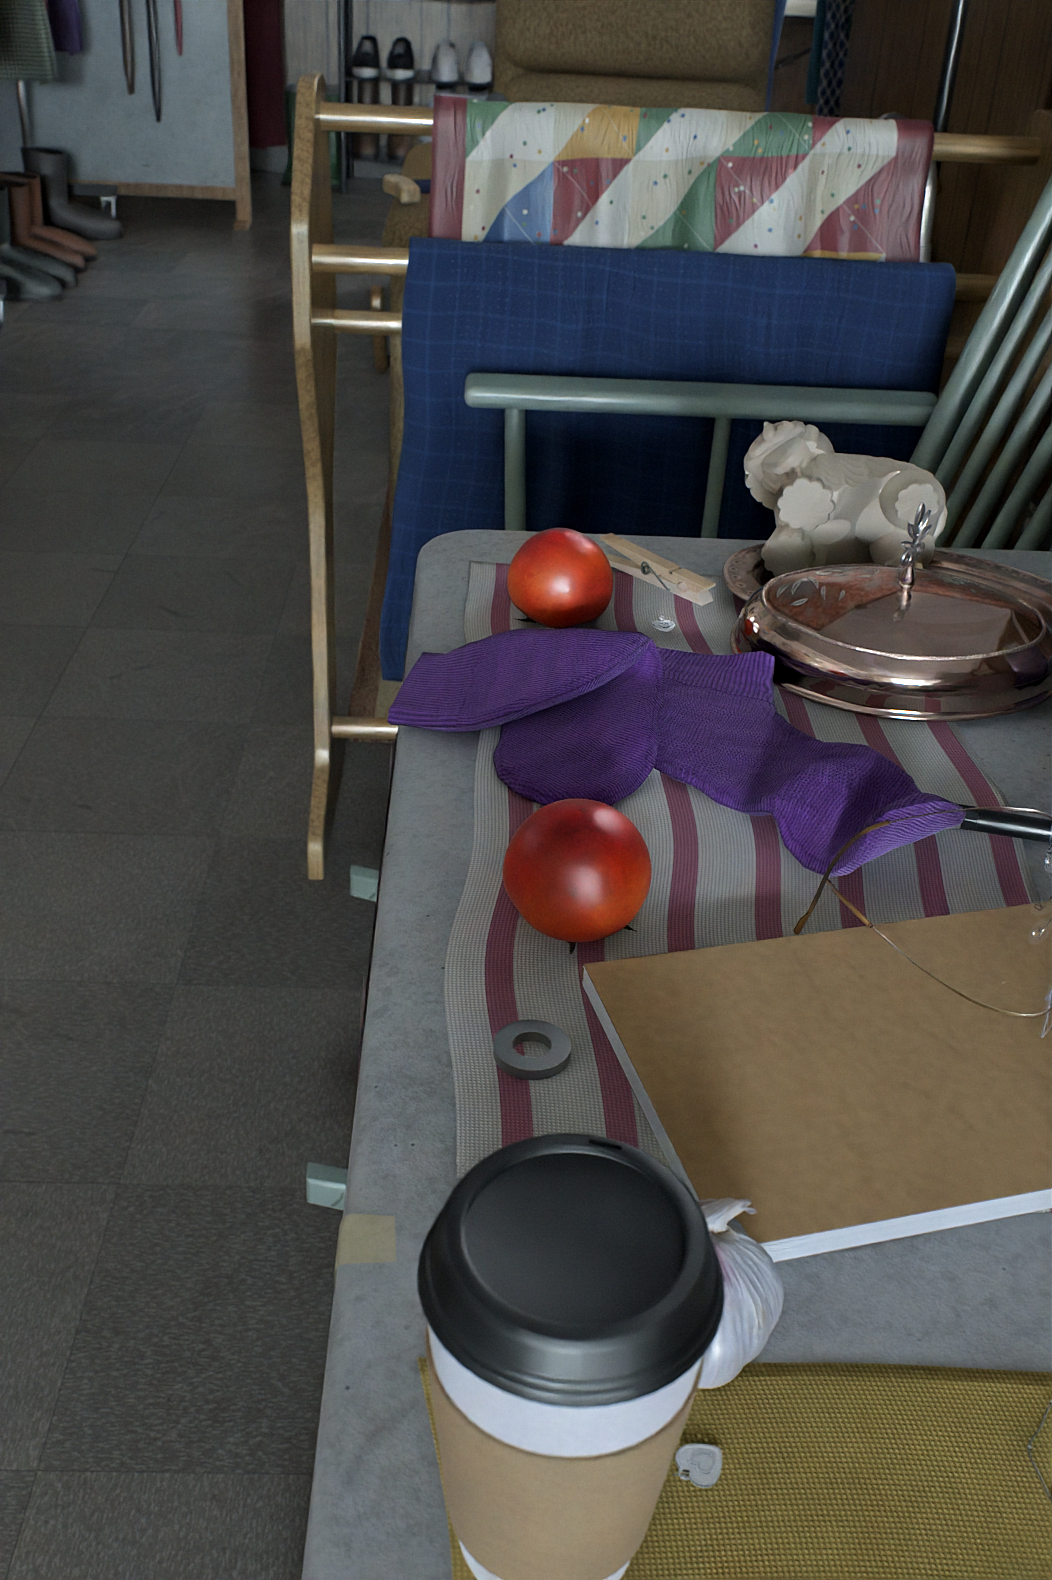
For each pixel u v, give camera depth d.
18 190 4.407
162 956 1.769
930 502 0.852
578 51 2.934
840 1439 0.411
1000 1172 0.485
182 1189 1.464
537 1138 0.349
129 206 5.387
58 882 1.884
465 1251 0.322
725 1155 0.486
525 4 2.903
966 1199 0.475
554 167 1.617
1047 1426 0.417
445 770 0.704
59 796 2.053
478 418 1.649
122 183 5.133
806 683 0.774
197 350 3.895
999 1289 0.459
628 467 1.678
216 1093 1.579
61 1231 1.413
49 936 1.791
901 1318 0.448
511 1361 0.308
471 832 0.660
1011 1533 0.390
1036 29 2.075
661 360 1.614
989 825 0.672
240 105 5.014
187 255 4.789
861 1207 0.470
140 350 3.870
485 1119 0.508
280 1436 1.241
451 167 1.618
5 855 1.928
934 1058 0.530
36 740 2.177
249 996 1.715
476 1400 0.319
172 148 5.092
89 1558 1.145
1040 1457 0.409
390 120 1.601
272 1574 1.142
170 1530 1.168
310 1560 0.378
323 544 1.804
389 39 5.839
